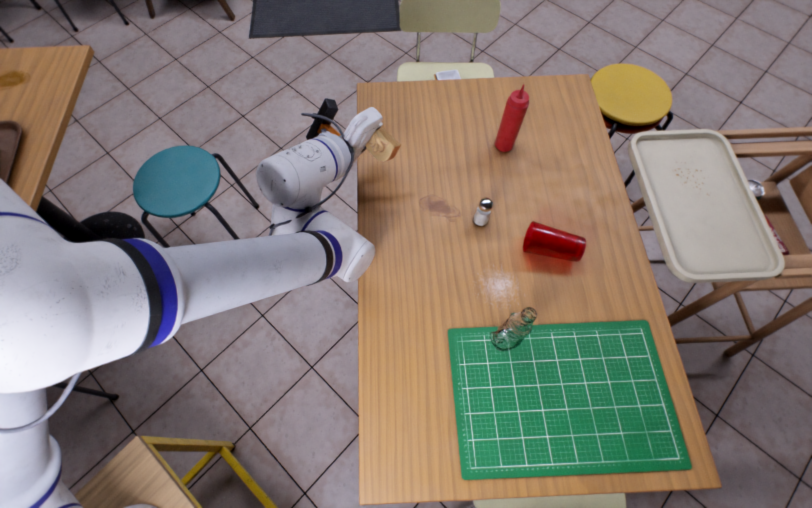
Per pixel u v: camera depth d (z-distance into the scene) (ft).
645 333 3.063
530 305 3.171
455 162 3.732
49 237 1.326
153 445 3.331
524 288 3.229
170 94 7.391
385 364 2.999
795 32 7.879
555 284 3.240
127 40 7.982
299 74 7.561
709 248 3.298
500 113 3.964
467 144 3.815
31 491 2.173
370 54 7.755
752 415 5.092
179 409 5.191
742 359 5.372
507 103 3.350
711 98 7.218
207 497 4.790
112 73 7.628
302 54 7.774
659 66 7.548
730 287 3.633
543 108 3.984
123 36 8.030
